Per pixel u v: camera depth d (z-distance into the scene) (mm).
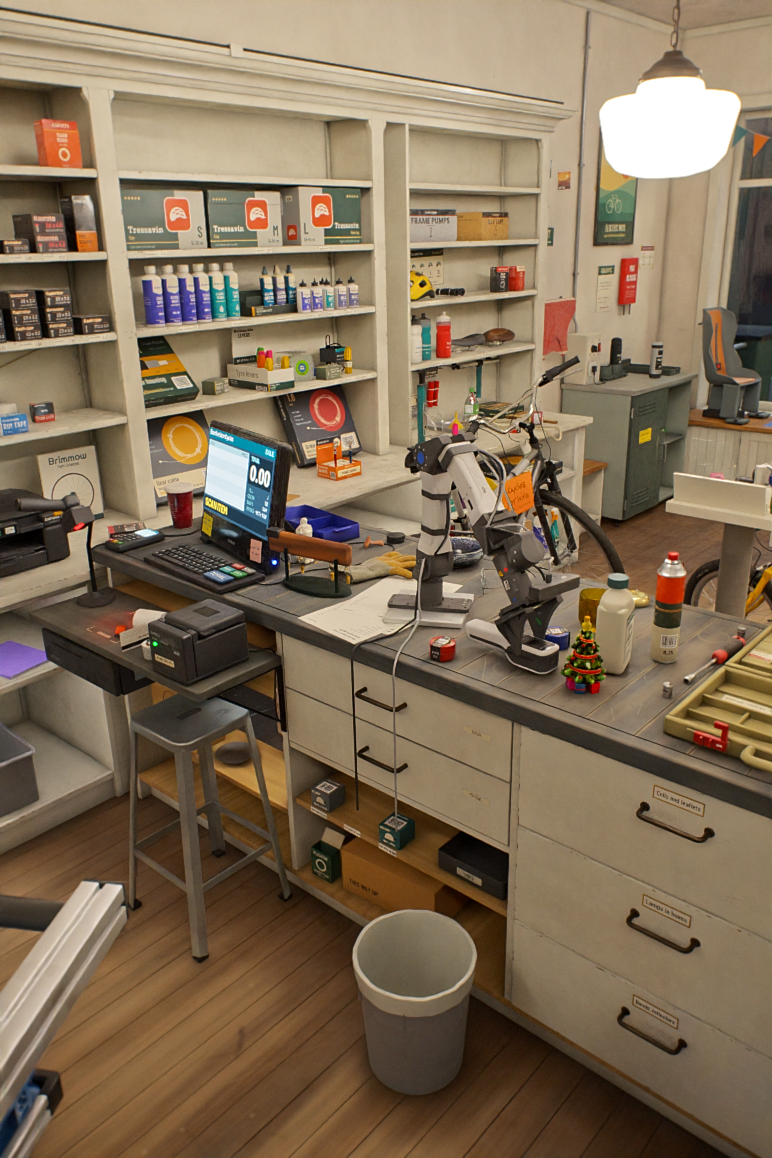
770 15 5428
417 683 1929
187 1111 1925
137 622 2378
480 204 4640
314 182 3443
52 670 2733
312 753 2302
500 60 4528
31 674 2700
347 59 3792
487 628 1953
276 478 2381
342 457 3800
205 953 2325
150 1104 1942
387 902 2327
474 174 4552
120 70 2761
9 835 2760
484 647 2001
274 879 2618
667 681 1831
